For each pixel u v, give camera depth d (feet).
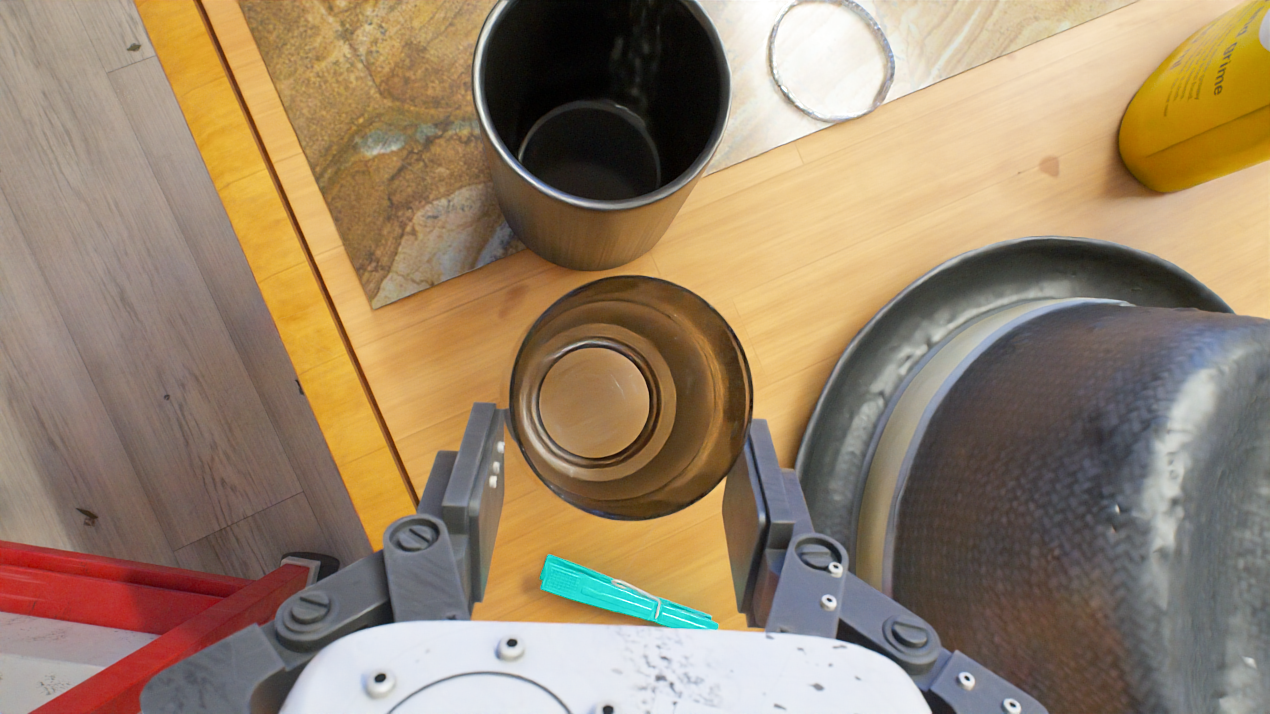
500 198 0.953
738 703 0.367
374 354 1.037
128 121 3.347
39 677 2.221
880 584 1.010
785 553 0.524
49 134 3.303
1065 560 0.773
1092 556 0.754
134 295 3.306
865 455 1.101
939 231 1.151
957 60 1.166
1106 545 0.746
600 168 1.064
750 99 1.121
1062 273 1.156
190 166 3.367
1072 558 0.768
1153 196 1.200
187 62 1.042
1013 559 0.825
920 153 1.155
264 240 1.040
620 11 0.847
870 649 0.470
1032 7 1.188
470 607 0.547
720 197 1.112
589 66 0.988
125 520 3.246
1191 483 0.747
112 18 3.365
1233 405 0.776
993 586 0.846
